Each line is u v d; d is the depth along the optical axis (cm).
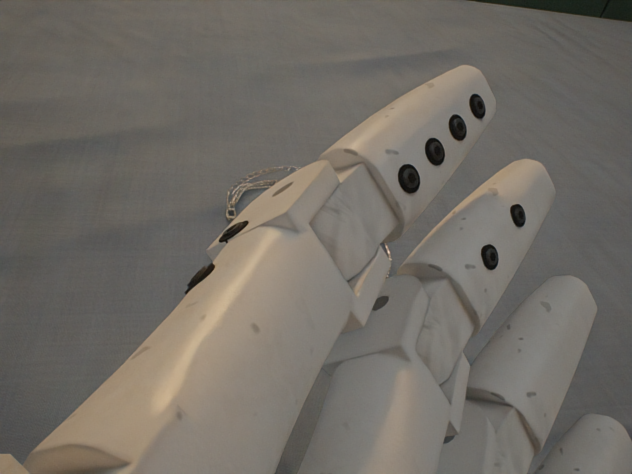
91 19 28.3
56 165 17.6
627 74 37.0
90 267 14.2
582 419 8.5
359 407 5.1
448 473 6.3
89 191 16.8
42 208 15.8
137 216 16.2
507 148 24.4
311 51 30.1
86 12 29.0
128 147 19.2
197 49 27.5
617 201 22.1
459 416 6.1
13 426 10.5
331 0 39.3
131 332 12.8
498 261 7.2
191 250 15.4
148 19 29.8
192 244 15.6
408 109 6.5
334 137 22.4
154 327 13.0
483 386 7.2
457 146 6.7
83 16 28.5
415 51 33.2
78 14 28.6
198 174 18.6
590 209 21.2
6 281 13.4
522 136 25.7
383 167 5.8
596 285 17.4
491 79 31.5
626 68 38.2
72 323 12.7
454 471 6.3
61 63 23.6
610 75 36.2
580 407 13.3
